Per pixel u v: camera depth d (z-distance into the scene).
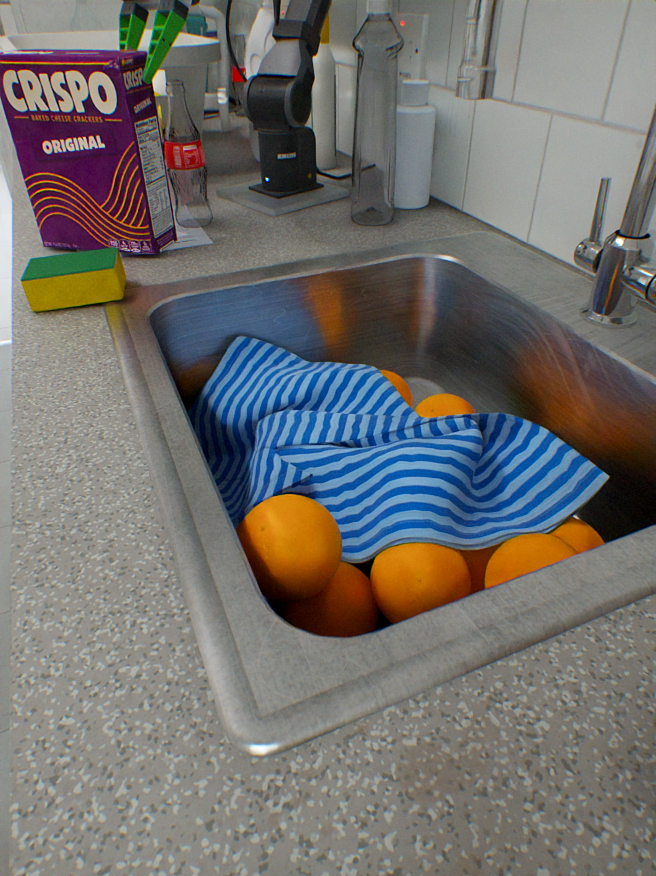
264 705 0.277
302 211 0.887
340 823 0.240
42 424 0.463
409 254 0.734
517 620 0.311
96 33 1.183
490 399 0.710
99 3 1.539
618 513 0.561
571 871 0.226
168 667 0.296
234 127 1.418
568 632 0.309
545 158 0.698
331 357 0.763
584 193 0.658
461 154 0.841
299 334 0.729
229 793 0.249
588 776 0.253
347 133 1.149
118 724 0.273
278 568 0.401
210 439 0.677
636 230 0.528
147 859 0.231
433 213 0.870
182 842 0.235
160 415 0.466
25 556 0.355
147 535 0.367
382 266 0.726
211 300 0.664
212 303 0.667
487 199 0.813
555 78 0.656
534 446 0.521
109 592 0.333
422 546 0.446
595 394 0.560
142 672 0.294
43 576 0.343
